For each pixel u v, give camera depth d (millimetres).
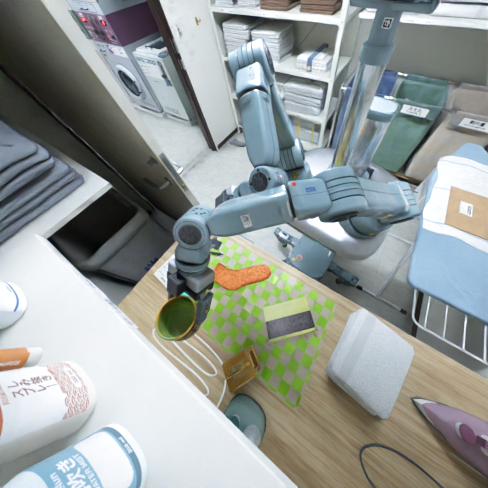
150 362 275
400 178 2095
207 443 229
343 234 718
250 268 784
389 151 1794
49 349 291
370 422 541
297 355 631
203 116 2103
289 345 646
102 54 2628
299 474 499
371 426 537
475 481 477
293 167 714
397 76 1697
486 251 812
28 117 1082
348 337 569
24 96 1041
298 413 559
